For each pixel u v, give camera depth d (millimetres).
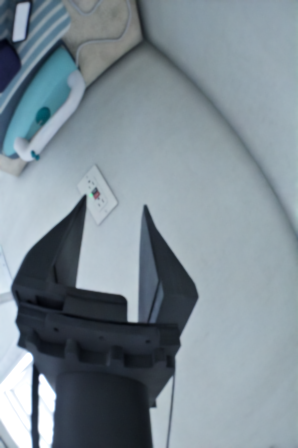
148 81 438
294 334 371
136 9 324
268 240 391
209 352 401
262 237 393
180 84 427
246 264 397
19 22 89
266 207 393
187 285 94
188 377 405
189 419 399
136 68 444
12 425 482
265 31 151
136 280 426
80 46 311
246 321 392
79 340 67
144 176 431
